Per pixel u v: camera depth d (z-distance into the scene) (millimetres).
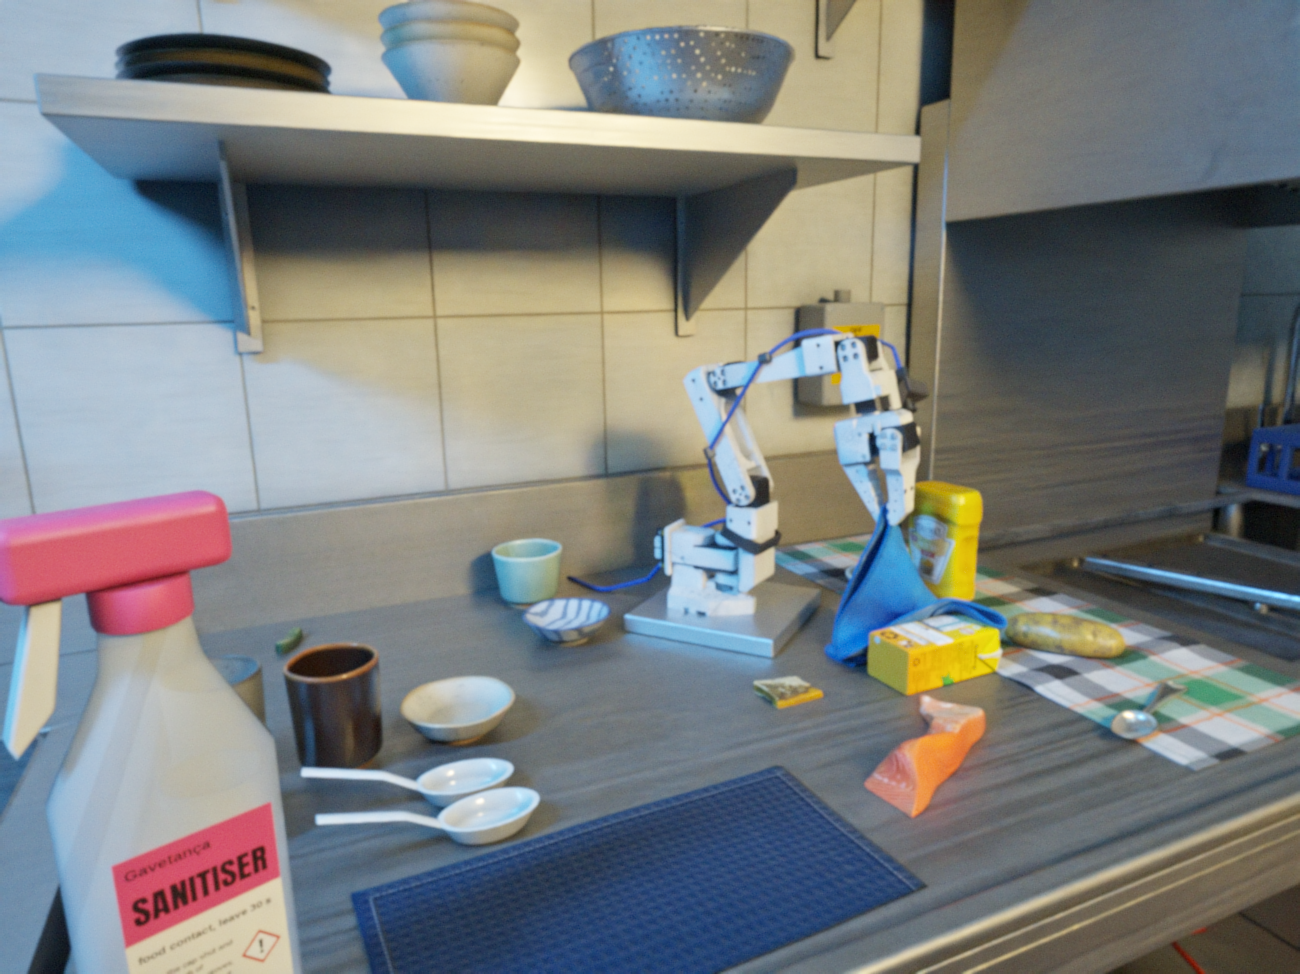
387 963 438
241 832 345
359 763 612
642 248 1031
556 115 659
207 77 623
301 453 919
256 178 811
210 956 344
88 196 800
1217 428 1432
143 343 840
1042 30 951
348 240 898
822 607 933
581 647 839
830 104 1097
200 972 342
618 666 793
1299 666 765
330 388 918
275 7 832
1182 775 597
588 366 1032
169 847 326
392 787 602
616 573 1063
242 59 634
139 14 789
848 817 557
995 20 1008
